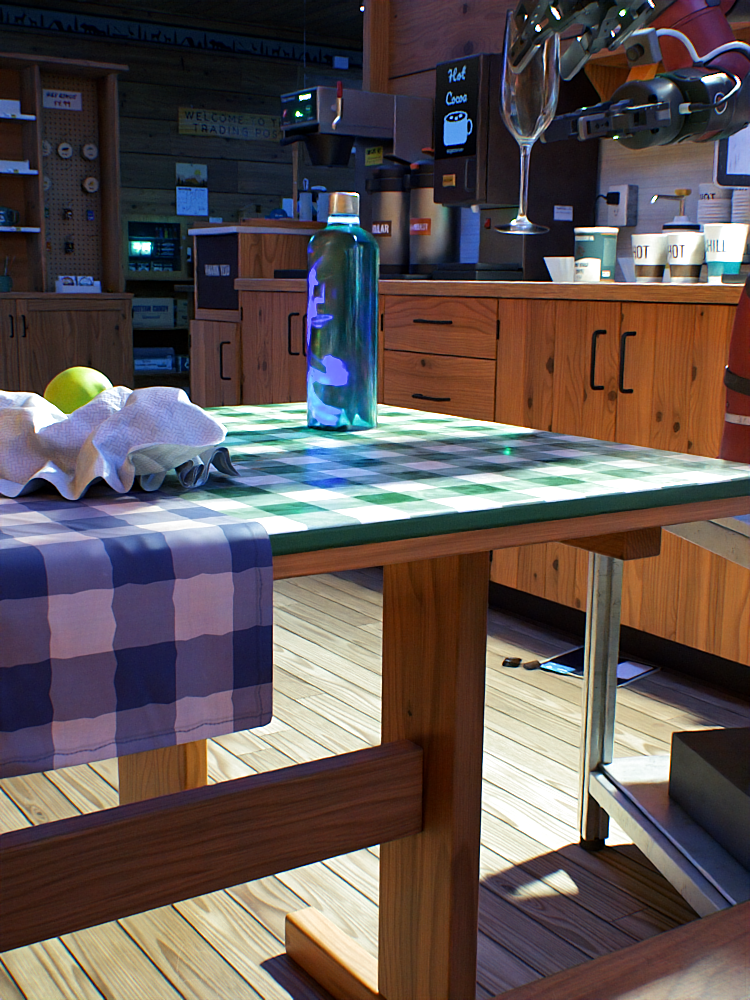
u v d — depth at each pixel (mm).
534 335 3015
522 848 1948
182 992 1544
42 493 891
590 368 2806
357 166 4346
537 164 3452
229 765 2266
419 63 4299
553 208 3510
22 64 5912
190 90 10098
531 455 1122
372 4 4377
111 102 6185
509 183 3409
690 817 1725
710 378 2565
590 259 3059
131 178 9948
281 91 10549
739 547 1418
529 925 1715
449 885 1299
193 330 4600
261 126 10476
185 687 751
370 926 1707
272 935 1681
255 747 2355
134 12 9736
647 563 2769
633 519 957
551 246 3529
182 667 748
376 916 1734
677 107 1347
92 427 915
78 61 5906
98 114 6343
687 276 2742
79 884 1113
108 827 1120
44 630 695
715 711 2583
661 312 2661
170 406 899
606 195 3585
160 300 9935
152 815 1143
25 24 9293
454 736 1266
